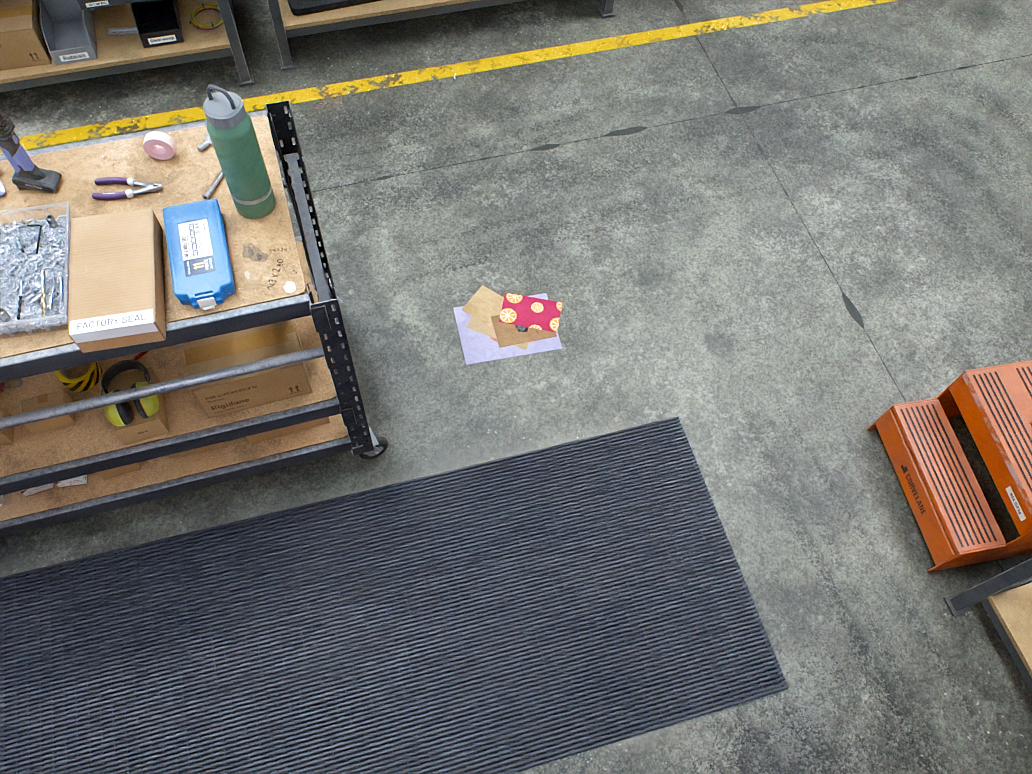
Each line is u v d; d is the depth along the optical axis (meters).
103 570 2.471
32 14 3.057
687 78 3.592
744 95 3.561
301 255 2.504
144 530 2.545
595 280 3.068
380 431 2.740
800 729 2.373
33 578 2.450
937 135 3.509
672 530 2.621
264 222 1.932
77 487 2.390
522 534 2.601
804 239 3.210
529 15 3.729
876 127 3.512
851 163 3.409
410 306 2.974
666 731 2.352
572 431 2.776
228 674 2.354
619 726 2.343
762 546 2.623
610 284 3.064
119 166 1.988
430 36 3.632
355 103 3.422
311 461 2.678
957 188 3.374
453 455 2.713
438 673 2.384
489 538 2.589
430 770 2.265
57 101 3.344
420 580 2.508
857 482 2.742
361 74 3.502
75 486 2.391
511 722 2.342
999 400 2.498
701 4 3.824
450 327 2.941
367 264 3.049
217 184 1.970
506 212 3.196
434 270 3.052
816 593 2.561
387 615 2.455
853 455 2.788
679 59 3.645
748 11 3.818
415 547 2.553
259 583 2.479
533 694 2.371
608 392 2.852
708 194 3.291
